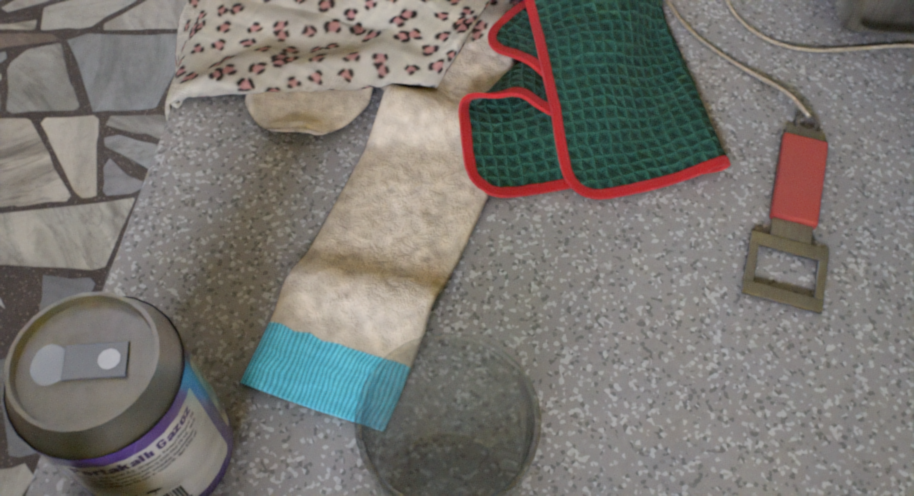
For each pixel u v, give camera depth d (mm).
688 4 592
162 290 478
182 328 466
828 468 434
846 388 455
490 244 495
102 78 1640
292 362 452
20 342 338
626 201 511
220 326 467
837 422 446
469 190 506
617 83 535
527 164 517
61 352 338
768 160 528
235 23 564
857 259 494
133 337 342
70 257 1447
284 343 457
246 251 491
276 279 482
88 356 336
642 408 448
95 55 1668
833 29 582
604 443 438
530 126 525
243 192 510
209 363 457
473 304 476
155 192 509
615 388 453
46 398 329
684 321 473
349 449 435
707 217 507
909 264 493
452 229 493
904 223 507
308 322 462
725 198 513
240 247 492
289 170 519
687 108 534
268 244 493
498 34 555
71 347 338
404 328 458
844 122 543
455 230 492
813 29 582
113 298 347
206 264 486
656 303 478
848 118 545
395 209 499
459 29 546
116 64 1658
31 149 1556
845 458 436
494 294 479
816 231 503
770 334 470
